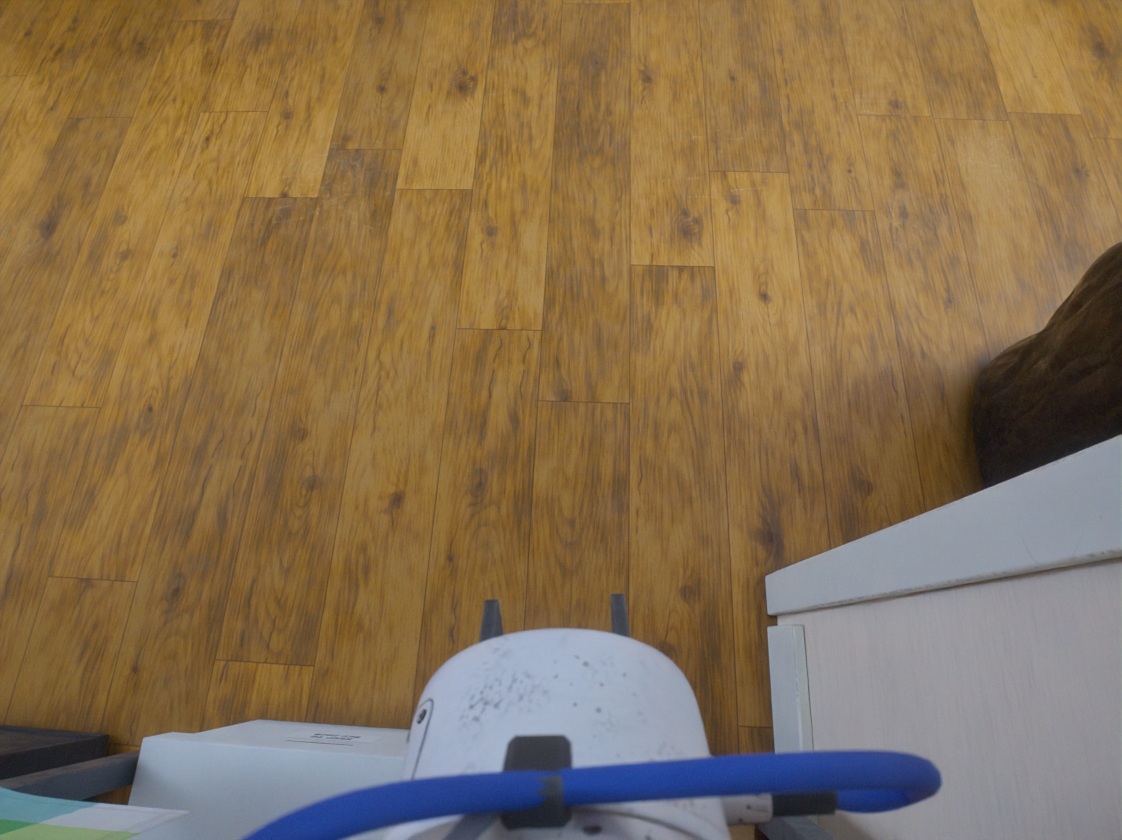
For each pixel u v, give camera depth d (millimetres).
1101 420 738
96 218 1280
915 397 1071
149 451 1088
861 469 1030
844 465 1033
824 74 1347
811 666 803
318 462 1069
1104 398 728
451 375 1119
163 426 1104
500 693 138
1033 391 882
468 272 1196
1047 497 379
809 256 1181
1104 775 344
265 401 1114
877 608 630
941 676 512
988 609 455
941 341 1108
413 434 1081
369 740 798
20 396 1137
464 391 1107
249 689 942
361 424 1091
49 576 1015
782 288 1158
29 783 541
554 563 994
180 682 949
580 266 1191
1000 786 432
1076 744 366
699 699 915
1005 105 1300
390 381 1119
